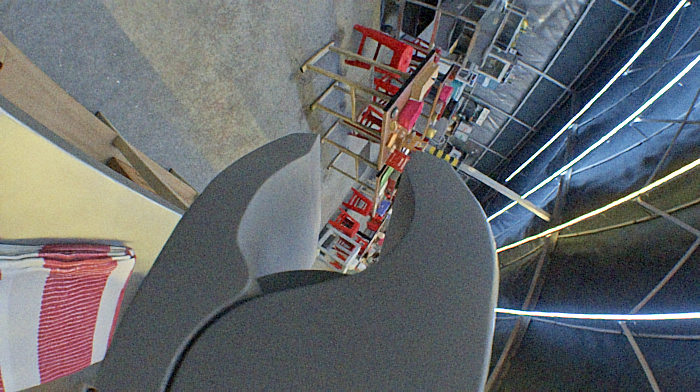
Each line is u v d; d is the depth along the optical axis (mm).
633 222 1435
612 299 1273
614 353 1045
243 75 1143
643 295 1031
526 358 1683
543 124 4108
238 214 54
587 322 1415
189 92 926
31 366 96
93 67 528
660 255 992
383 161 1707
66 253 119
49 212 106
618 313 1185
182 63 821
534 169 4360
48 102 342
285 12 1118
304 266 120
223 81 1057
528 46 3197
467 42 3797
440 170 88
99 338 165
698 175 912
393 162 1720
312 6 1246
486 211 6563
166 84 809
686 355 597
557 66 3128
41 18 314
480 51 1709
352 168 3673
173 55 767
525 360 1672
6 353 76
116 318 179
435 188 74
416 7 1710
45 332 109
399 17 1808
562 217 2335
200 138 1116
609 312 1259
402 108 1399
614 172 1857
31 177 89
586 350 1245
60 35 387
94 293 151
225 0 809
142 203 182
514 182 5340
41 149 90
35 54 348
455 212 64
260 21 1027
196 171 1197
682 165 1063
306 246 113
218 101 1097
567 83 3213
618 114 2065
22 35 290
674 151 1144
